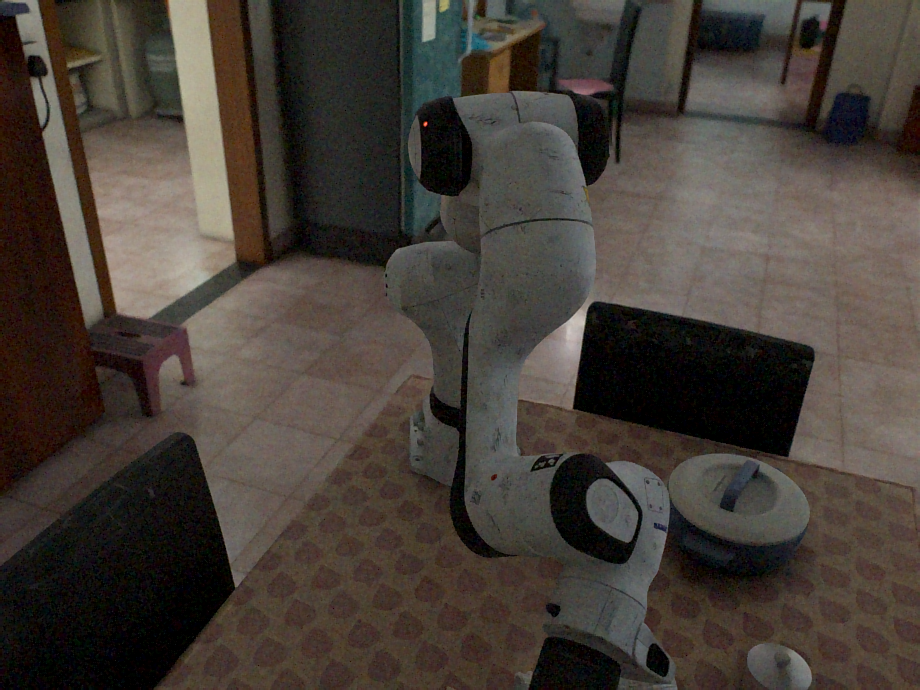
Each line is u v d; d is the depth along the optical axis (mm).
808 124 6146
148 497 1070
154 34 5677
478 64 4474
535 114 859
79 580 979
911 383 3052
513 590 1132
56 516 2325
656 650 774
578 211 774
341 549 1192
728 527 1127
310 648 1041
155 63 5683
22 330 2331
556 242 757
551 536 734
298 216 3843
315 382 2958
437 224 3892
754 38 8676
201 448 2610
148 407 2733
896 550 1218
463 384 845
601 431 1459
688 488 1192
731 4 9142
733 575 1167
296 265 3815
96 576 1001
